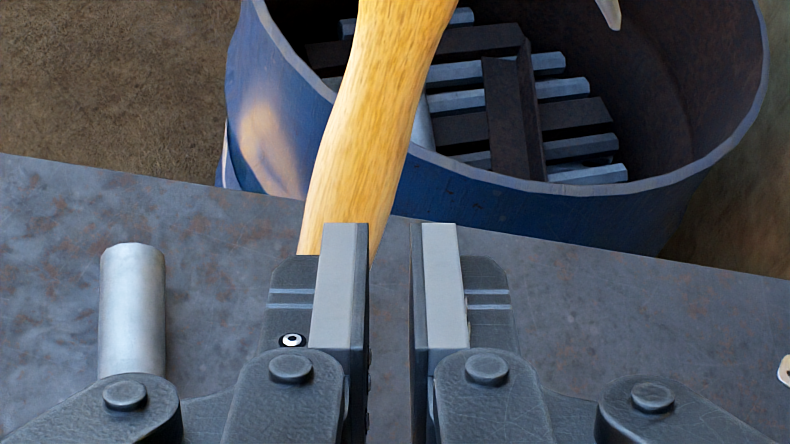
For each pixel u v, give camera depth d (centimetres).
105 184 57.1
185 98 139.5
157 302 50.9
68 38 141.5
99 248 54.9
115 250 51.5
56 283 53.3
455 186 72.3
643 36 105.6
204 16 148.2
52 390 50.0
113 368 48.1
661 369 57.4
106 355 48.6
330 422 11.0
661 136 104.9
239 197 58.3
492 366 11.7
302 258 15.4
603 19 108.5
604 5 29.4
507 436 10.8
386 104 35.3
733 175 114.1
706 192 121.1
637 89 108.2
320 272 14.2
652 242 87.4
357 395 12.8
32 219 55.0
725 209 115.0
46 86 136.3
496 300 14.3
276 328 13.6
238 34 85.8
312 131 76.2
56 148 131.3
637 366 57.2
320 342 12.6
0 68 136.6
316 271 15.0
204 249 56.1
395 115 35.7
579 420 11.9
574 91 107.0
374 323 55.6
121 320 49.3
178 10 148.0
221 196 58.1
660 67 104.6
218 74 142.8
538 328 57.4
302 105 75.5
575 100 105.9
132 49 142.5
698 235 121.6
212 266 55.6
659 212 79.7
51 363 50.8
